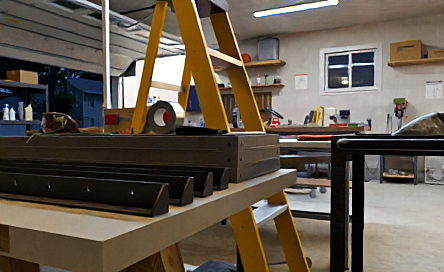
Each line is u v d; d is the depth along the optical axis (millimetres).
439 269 2478
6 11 5153
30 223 442
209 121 1334
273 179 838
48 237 404
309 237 3243
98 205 525
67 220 455
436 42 6390
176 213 488
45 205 550
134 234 410
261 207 1527
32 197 597
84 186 561
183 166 734
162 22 1473
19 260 2019
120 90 8900
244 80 1643
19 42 6249
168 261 1078
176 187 570
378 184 6307
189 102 8421
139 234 418
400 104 6324
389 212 4184
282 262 2448
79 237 382
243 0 5602
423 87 6503
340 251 1045
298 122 7546
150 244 436
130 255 405
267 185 802
